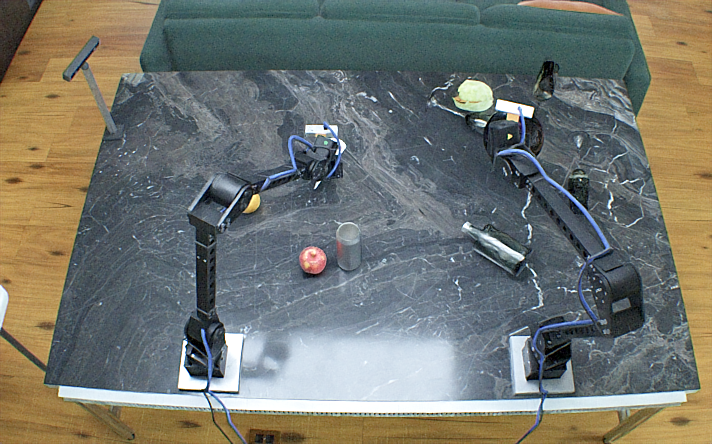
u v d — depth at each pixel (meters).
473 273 1.857
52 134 3.035
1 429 2.259
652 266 1.870
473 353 1.729
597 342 1.743
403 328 1.766
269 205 1.972
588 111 2.190
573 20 2.282
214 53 2.400
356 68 2.444
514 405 1.654
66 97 3.165
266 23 2.300
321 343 1.741
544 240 1.916
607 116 2.180
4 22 3.076
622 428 2.105
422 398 1.662
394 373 1.698
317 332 1.758
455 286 1.835
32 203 2.819
